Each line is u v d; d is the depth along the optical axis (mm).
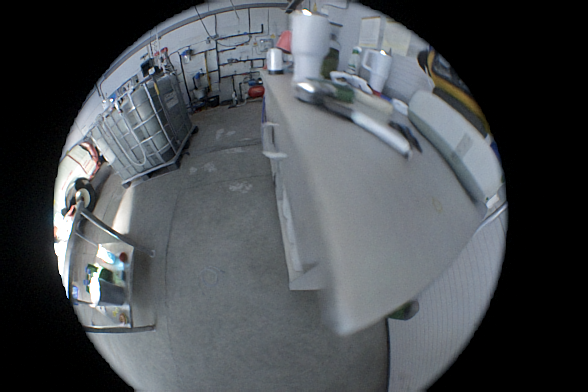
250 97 2538
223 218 1074
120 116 529
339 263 68
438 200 92
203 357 551
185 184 1261
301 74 272
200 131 1834
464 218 81
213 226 1039
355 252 71
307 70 255
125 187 1251
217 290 813
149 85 555
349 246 73
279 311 763
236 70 1891
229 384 452
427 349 224
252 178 1272
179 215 1084
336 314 68
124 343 377
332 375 499
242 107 2277
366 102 215
